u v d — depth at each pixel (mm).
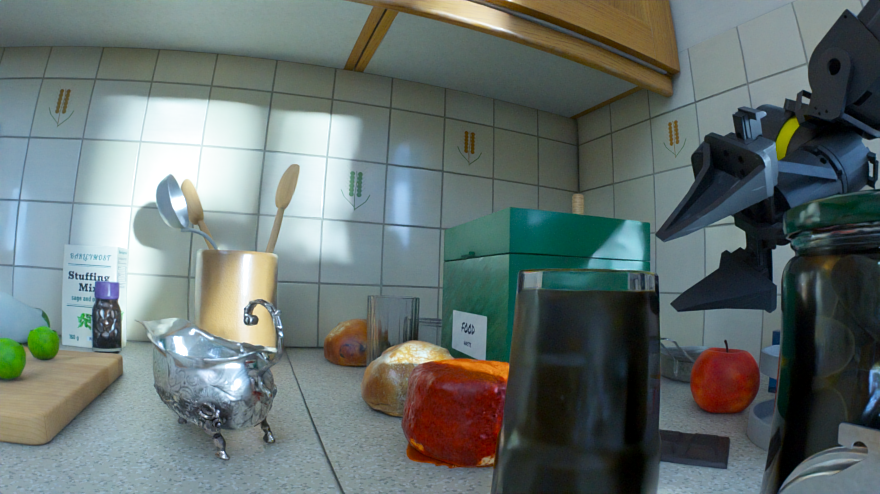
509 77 803
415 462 275
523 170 926
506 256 403
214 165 684
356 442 305
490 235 441
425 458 279
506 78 809
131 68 622
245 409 257
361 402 417
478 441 263
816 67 255
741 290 283
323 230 756
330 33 651
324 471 249
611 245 433
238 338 536
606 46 656
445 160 854
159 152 645
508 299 396
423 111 840
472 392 270
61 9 464
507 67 763
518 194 917
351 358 588
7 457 168
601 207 912
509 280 397
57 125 566
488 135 895
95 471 189
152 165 640
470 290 487
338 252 765
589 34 628
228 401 249
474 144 881
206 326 530
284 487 220
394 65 769
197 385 246
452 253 554
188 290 660
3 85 515
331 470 253
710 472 236
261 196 715
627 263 439
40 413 201
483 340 444
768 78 546
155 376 267
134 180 628
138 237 628
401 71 794
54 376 283
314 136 755
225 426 252
